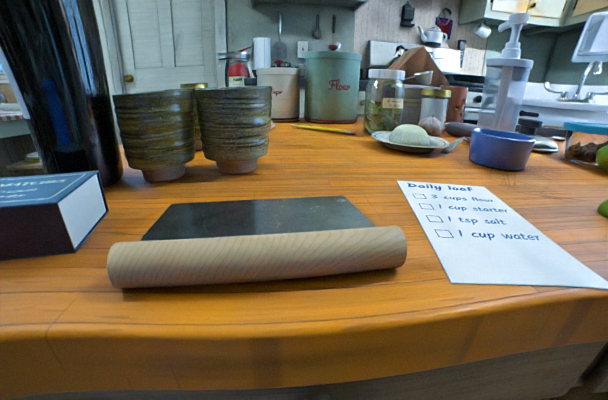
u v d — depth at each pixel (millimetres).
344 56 620
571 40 1989
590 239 186
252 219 195
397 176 314
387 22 1958
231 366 120
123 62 1971
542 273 148
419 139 423
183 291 134
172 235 167
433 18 1969
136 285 126
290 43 1962
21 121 1525
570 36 1995
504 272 150
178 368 118
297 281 146
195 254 128
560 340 146
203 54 2040
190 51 2018
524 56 2141
